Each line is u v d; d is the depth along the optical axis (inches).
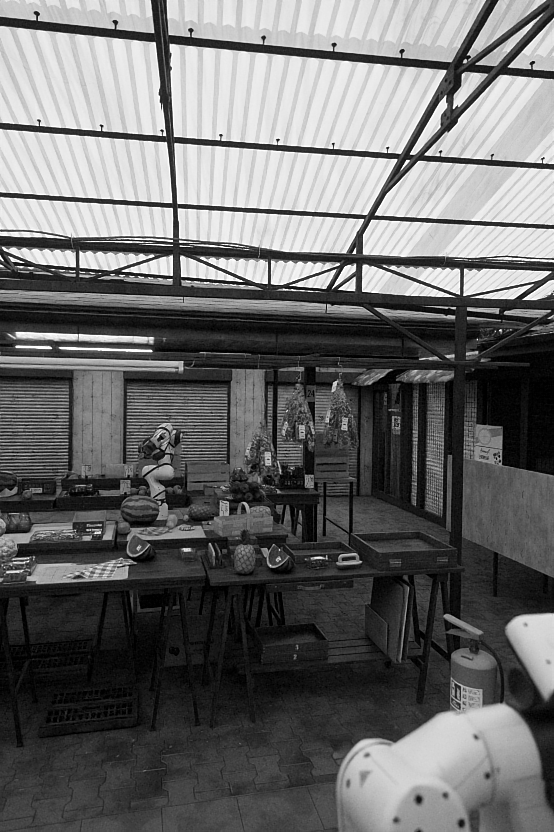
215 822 98.45
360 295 158.76
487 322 219.10
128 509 157.17
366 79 106.82
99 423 381.94
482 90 91.65
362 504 389.74
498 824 29.70
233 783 108.11
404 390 373.01
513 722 28.52
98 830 96.45
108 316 178.94
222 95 110.95
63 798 103.80
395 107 114.76
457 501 163.78
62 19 94.02
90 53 100.39
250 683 127.44
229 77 106.16
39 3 91.07
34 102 112.13
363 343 202.43
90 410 380.48
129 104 113.00
